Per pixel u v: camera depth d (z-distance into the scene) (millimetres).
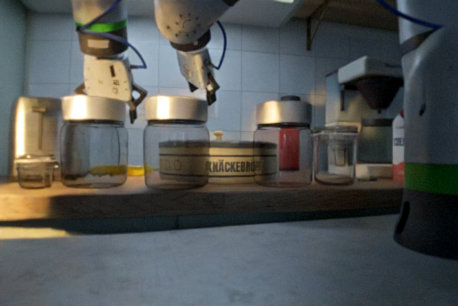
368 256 319
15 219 472
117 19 588
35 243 344
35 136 651
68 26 1035
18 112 643
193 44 698
